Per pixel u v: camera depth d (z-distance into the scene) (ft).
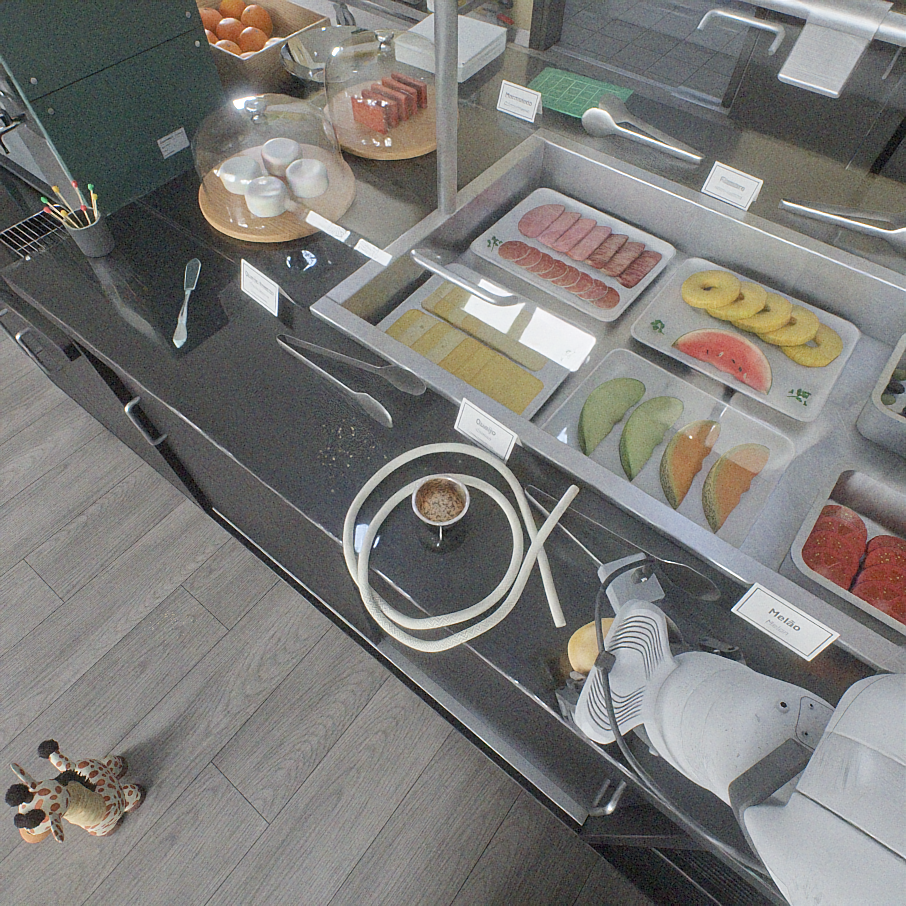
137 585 5.044
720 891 2.610
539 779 3.917
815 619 1.793
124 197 3.676
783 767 0.820
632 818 2.808
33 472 5.639
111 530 5.317
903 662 1.855
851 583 2.294
